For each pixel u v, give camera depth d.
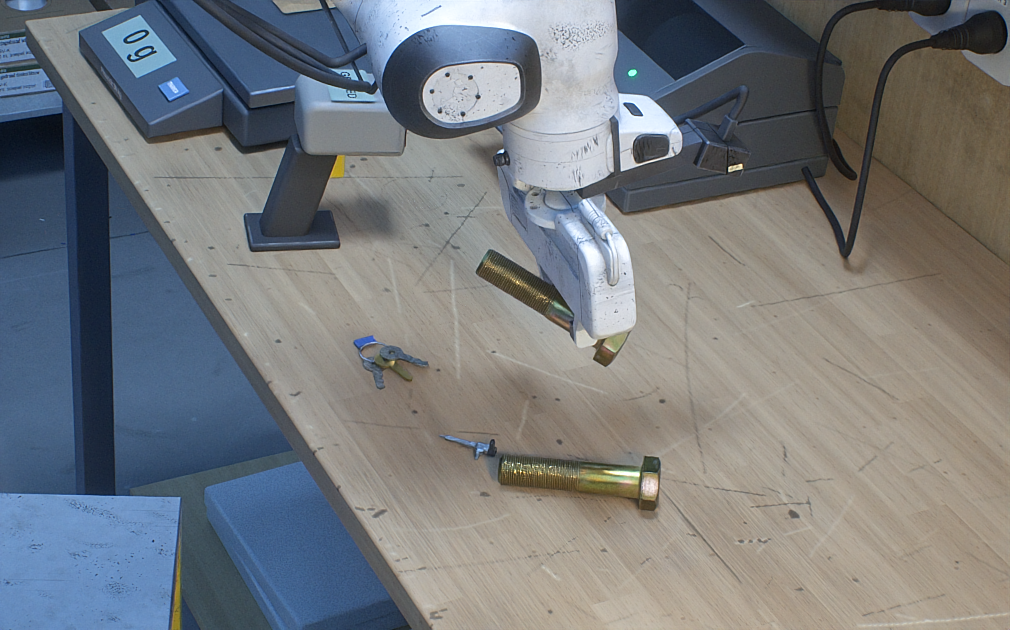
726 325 1.860
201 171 2.005
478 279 1.887
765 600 1.548
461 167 2.058
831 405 1.769
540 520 1.603
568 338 1.819
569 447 1.685
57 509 1.786
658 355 1.809
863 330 1.874
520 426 1.703
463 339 1.803
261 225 1.908
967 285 1.956
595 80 1.460
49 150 3.809
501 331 1.819
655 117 1.530
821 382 1.797
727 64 1.960
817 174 2.094
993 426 1.765
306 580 2.413
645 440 1.703
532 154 1.488
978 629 1.542
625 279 1.490
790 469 1.688
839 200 2.072
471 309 1.844
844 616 1.540
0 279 3.437
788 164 2.068
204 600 2.456
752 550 1.596
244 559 2.464
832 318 1.886
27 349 3.277
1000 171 2.012
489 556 1.561
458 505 1.609
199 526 2.569
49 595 1.694
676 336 1.837
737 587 1.557
